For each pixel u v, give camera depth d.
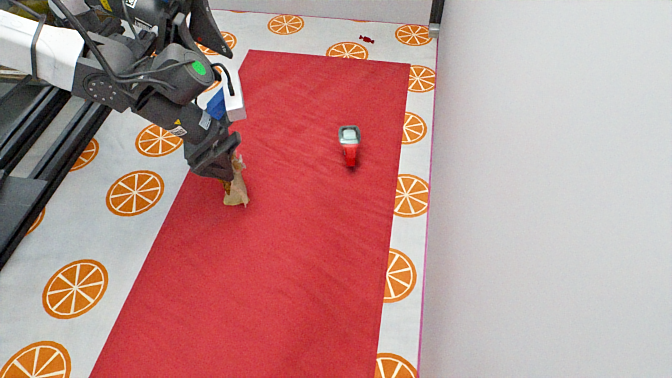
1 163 0.850
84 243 0.772
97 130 0.943
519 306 0.230
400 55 1.092
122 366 0.641
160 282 0.723
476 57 0.478
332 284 0.717
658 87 0.128
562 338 0.172
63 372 0.637
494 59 0.378
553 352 0.179
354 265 0.737
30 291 0.717
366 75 1.044
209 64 0.642
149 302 0.702
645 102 0.134
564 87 0.205
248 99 0.998
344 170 0.865
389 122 0.945
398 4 1.137
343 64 1.072
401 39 1.134
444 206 0.594
